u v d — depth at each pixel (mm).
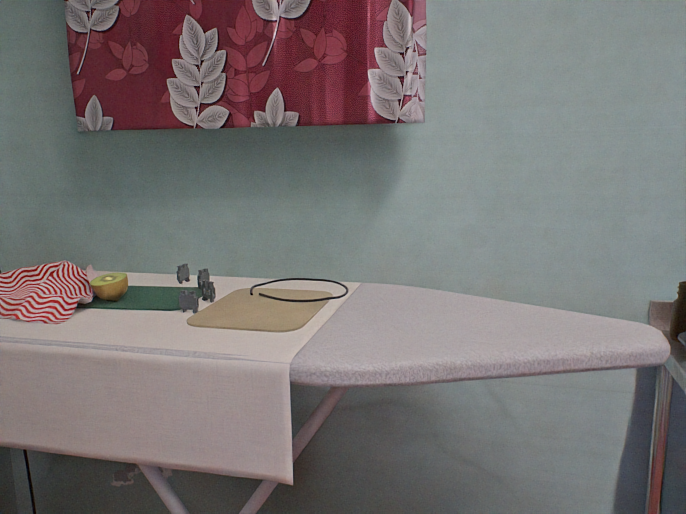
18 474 1420
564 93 952
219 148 1123
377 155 1048
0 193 1272
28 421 765
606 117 943
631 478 1048
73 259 1258
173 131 1140
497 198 1010
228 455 697
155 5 978
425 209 1046
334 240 1101
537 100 964
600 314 1006
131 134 1164
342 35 912
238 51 959
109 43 1017
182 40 981
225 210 1145
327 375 646
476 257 1040
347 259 1102
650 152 937
